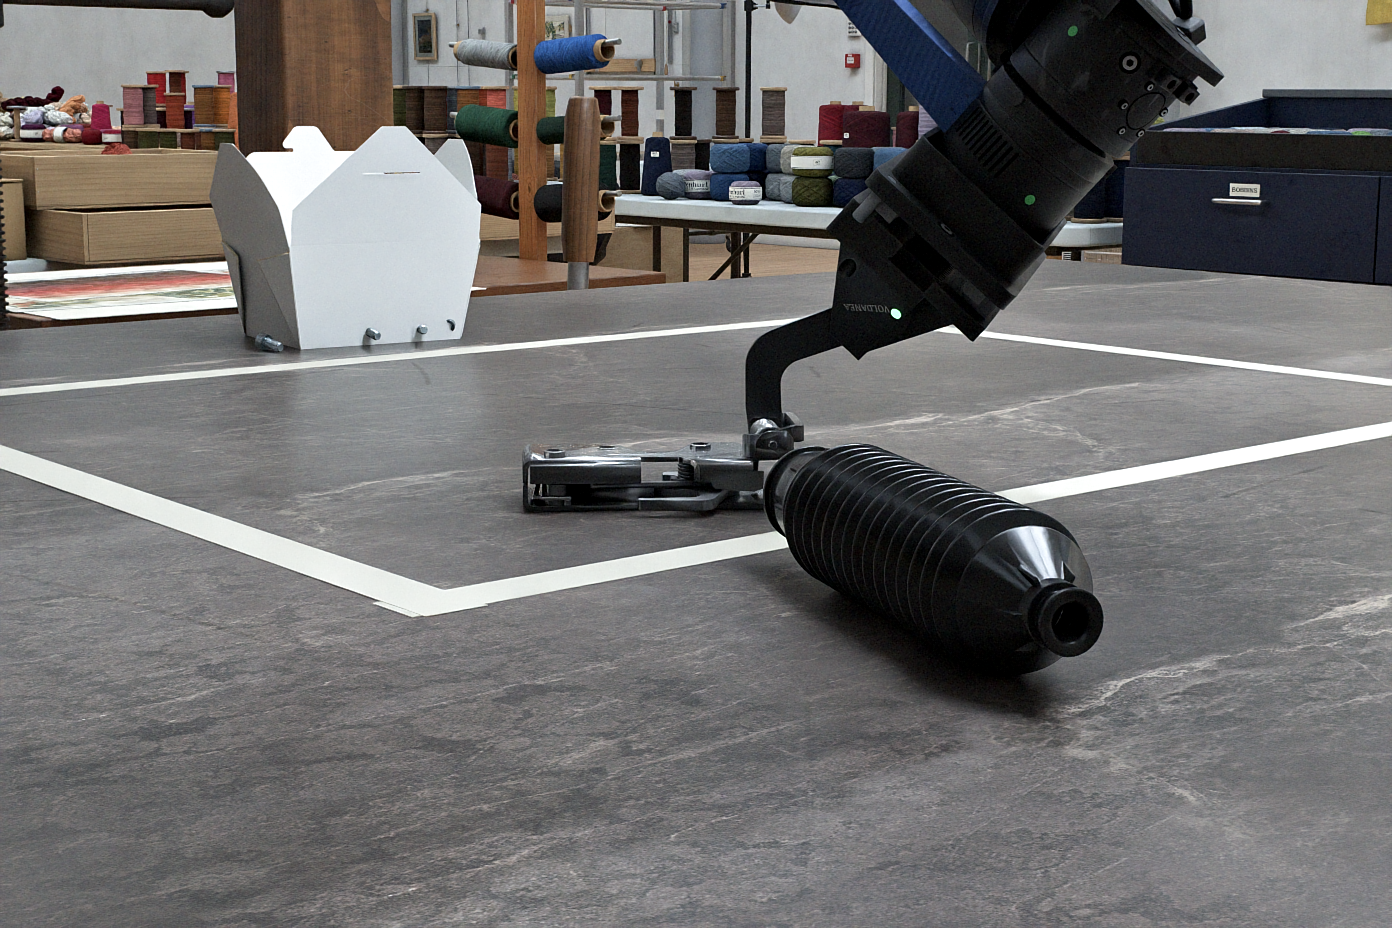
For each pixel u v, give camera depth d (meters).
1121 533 0.774
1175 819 0.470
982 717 0.546
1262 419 1.046
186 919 0.411
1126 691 0.570
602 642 0.618
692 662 0.597
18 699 0.558
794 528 0.669
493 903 0.420
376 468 0.899
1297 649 0.614
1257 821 0.469
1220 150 4.407
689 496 0.817
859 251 0.800
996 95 0.792
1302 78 11.348
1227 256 4.402
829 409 1.072
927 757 0.513
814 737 0.528
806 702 0.559
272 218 1.288
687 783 0.493
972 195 0.780
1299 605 0.667
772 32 14.111
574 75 12.570
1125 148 0.794
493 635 0.625
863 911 0.417
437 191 1.325
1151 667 0.594
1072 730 0.535
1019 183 0.789
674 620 0.644
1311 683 0.579
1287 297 1.670
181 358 1.261
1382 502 0.835
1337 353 1.312
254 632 0.628
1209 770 0.504
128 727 0.534
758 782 0.494
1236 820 0.470
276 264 1.297
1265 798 0.484
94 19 15.526
